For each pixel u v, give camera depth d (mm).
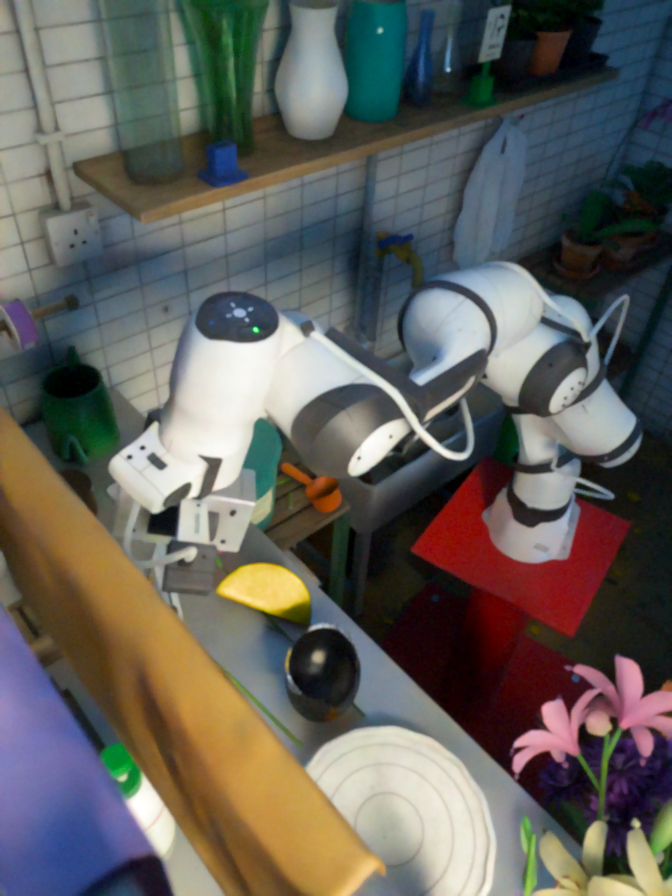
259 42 1287
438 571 2247
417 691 1018
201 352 596
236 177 1150
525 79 1600
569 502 1366
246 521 752
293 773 360
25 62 1056
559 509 1351
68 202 1191
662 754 943
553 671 2000
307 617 1071
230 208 1442
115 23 1109
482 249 2036
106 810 190
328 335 685
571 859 791
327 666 1018
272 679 1020
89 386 1341
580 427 1158
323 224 1640
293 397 650
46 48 1064
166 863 846
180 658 405
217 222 1440
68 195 1189
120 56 1140
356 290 1849
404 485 1812
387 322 2018
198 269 1472
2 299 1228
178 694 397
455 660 1780
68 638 573
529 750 891
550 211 2280
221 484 693
